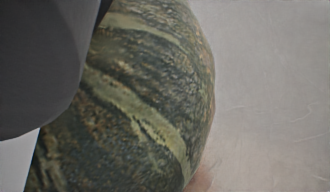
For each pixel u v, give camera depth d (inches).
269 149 6.05
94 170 3.84
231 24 6.69
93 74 3.93
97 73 3.94
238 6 6.79
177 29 4.32
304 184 5.87
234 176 5.95
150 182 4.06
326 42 6.53
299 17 6.68
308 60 6.45
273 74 6.40
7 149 2.33
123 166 3.93
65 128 3.79
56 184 3.75
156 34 4.17
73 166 3.78
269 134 6.12
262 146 6.07
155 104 4.07
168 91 4.14
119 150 3.91
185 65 4.28
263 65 6.45
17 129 2.06
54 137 3.76
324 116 6.16
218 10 6.78
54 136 3.76
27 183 3.72
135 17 4.14
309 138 6.07
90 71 3.93
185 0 4.79
